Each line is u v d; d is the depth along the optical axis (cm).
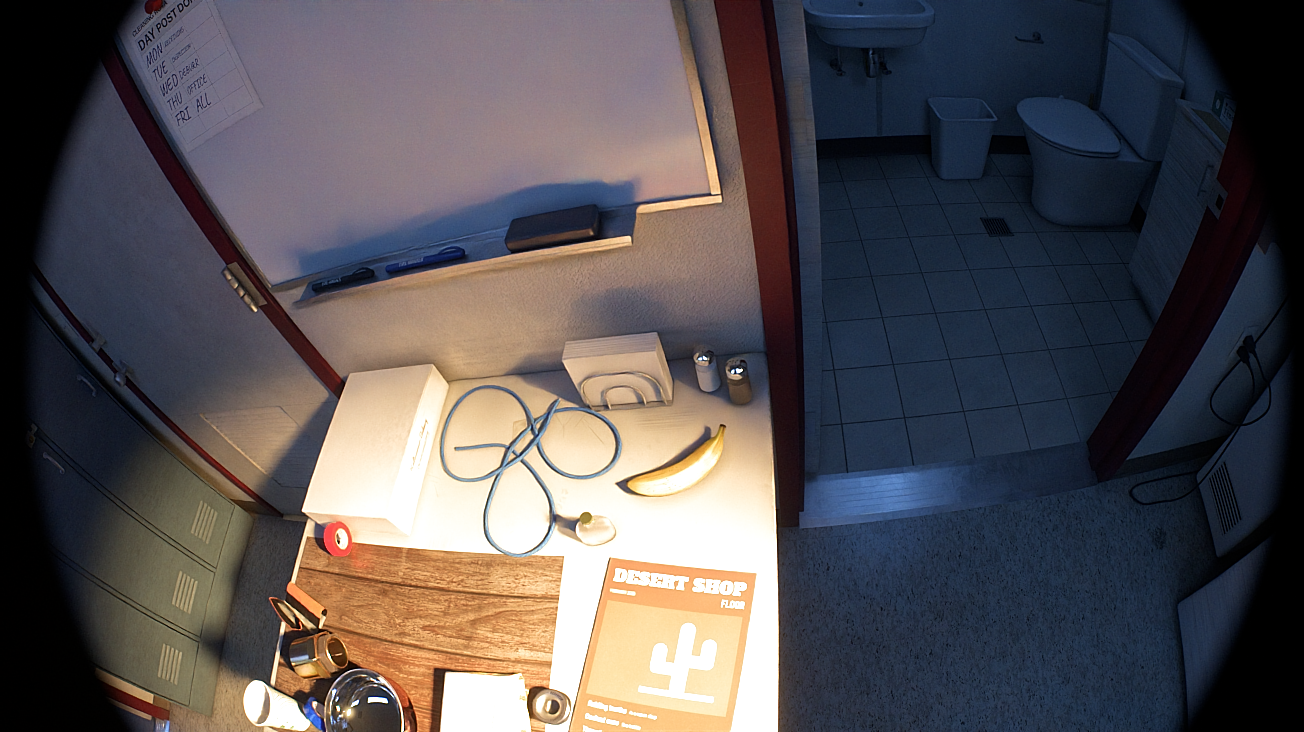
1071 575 120.9
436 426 102.6
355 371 109.8
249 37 50.3
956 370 169.6
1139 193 172.1
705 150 66.1
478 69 58.4
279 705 63.9
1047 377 158.9
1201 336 81.2
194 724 136.7
